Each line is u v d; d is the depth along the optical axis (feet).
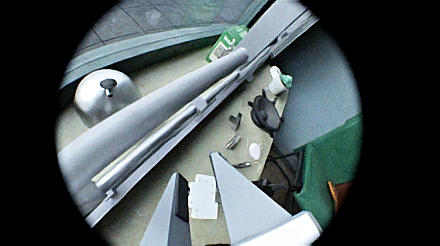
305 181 2.345
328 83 2.717
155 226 0.215
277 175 4.347
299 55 2.752
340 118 2.942
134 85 0.641
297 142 4.021
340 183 3.079
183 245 0.204
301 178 2.554
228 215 0.173
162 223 0.214
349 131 2.504
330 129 3.235
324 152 3.004
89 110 0.501
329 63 2.488
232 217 0.168
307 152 2.956
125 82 0.586
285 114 3.744
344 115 2.846
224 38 1.249
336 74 2.515
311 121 3.427
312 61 2.670
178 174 0.315
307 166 2.618
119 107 0.556
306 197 2.205
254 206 0.166
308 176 2.403
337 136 2.698
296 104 3.414
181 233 0.218
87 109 0.499
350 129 2.479
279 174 4.423
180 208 0.248
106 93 0.515
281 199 4.032
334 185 3.153
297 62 2.857
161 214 0.233
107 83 0.482
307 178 2.377
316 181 2.427
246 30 1.495
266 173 4.098
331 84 2.689
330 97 2.846
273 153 4.668
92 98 0.494
